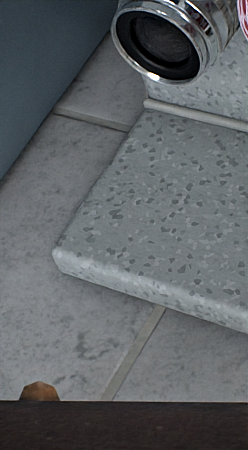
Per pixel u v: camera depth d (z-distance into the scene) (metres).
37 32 0.609
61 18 0.625
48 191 0.611
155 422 0.062
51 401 0.064
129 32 0.486
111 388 0.529
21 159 0.630
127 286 0.540
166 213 0.552
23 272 0.581
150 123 0.591
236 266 0.523
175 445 0.060
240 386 0.513
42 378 0.539
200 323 0.539
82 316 0.556
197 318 0.541
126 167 0.576
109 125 0.634
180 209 0.551
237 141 0.570
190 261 0.531
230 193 0.551
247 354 0.523
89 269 0.546
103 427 0.061
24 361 0.547
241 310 0.509
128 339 0.542
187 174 0.564
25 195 0.613
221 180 0.557
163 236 0.544
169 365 0.528
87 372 0.535
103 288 0.563
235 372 0.518
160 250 0.539
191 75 0.486
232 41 0.532
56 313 0.560
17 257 0.588
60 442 0.060
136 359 0.535
